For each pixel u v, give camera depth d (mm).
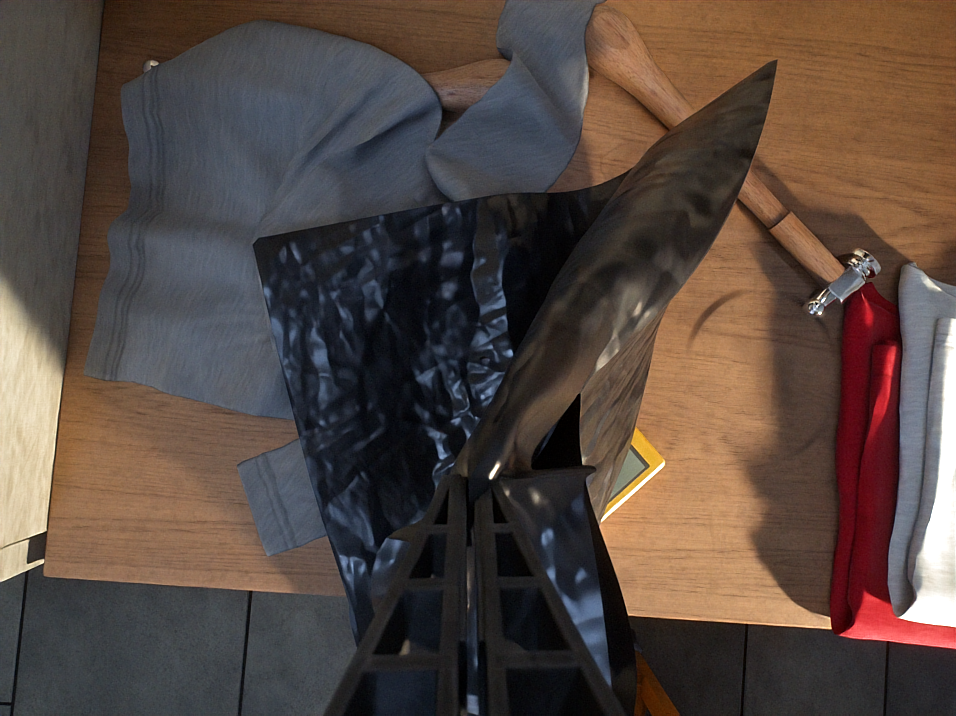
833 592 398
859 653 1302
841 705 1296
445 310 367
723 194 256
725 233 409
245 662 1263
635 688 187
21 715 1242
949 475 380
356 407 363
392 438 371
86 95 394
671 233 229
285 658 1263
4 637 1247
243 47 384
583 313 181
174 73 373
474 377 376
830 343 408
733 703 1289
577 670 74
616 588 194
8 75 328
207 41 383
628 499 400
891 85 417
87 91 395
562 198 395
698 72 413
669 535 400
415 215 355
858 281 393
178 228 383
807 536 403
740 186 263
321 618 1269
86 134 397
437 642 92
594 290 191
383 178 399
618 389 309
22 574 1254
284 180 384
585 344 179
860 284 394
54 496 388
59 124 371
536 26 401
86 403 391
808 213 412
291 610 1268
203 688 1256
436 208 356
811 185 412
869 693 1299
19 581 1253
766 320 408
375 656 76
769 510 402
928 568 374
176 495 391
